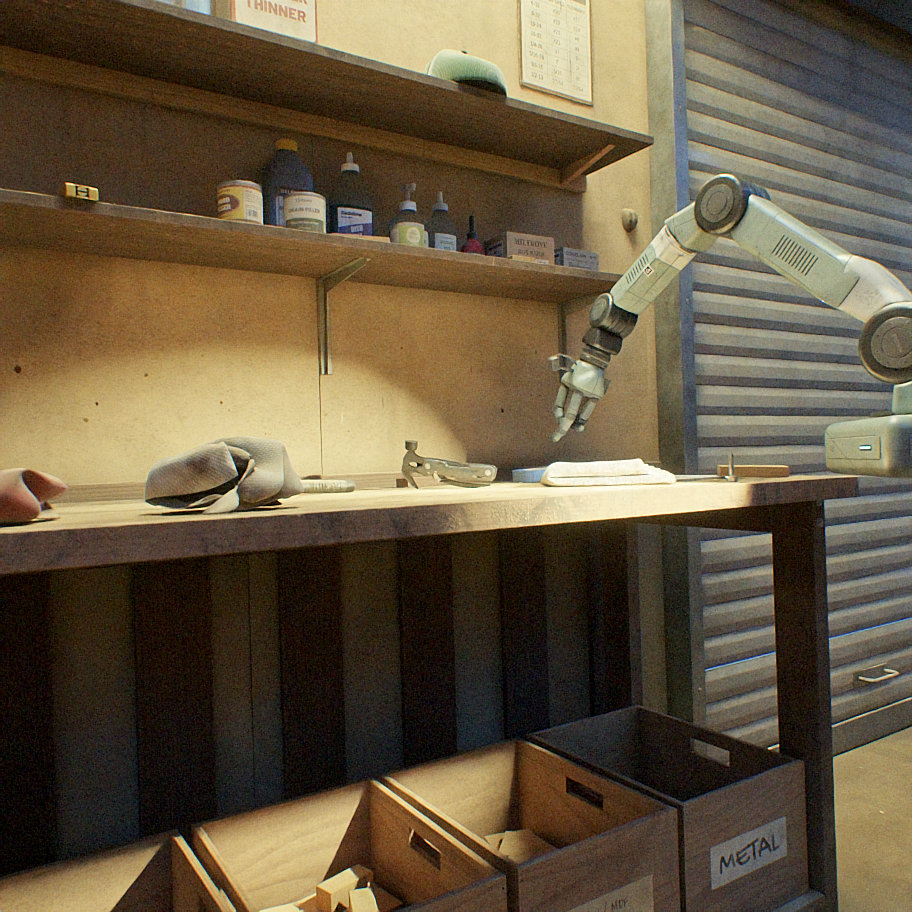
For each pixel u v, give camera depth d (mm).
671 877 1264
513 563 1811
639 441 2064
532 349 1879
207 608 1436
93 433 1358
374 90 1474
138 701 1370
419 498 1091
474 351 1789
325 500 1116
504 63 1853
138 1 1184
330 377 1597
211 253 1376
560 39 1943
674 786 1707
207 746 1431
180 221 1210
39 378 1315
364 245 1378
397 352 1682
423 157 1708
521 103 1572
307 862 1362
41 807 1286
